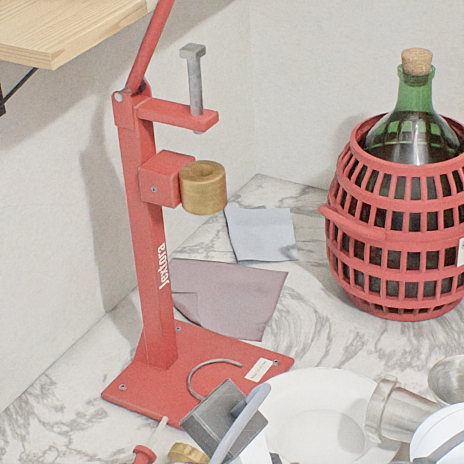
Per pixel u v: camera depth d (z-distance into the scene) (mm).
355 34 1680
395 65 1671
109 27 1082
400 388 1215
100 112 1444
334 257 1542
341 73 1735
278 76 1809
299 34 1738
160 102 1202
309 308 1575
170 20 1547
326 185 1884
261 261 1692
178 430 1358
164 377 1428
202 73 1675
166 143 1629
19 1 1141
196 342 1492
